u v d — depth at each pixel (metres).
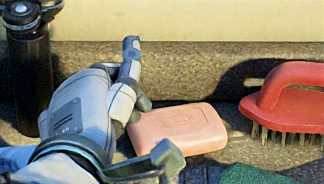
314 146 0.815
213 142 0.789
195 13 0.841
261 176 0.738
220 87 0.859
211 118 0.806
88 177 0.553
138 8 0.836
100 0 0.830
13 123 0.838
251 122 0.844
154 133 0.784
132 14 0.840
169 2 0.832
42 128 0.687
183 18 0.844
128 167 0.585
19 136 0.821
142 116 0.804
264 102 0.797
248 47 0.848
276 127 0.790
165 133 0.785
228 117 0.851
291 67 0.779
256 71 0.848
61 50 0.839
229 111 0.859
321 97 0.820
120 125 0.660
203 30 0.853
